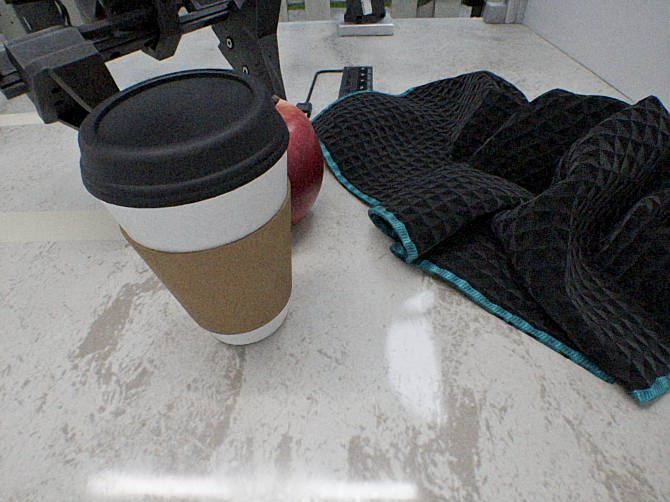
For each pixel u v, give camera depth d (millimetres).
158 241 106
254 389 153
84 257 214
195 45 541
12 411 147
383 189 246
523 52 467
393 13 948
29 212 249
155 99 114
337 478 128
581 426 136
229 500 123
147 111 108
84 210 248
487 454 131
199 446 137
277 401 149
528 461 129
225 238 109
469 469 128
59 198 260
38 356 166
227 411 146
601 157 160
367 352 163
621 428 135
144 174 89
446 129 290
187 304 136
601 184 162
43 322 180
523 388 149
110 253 216
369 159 269
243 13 209
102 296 192
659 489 119
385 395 149
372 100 302
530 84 386
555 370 153
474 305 180
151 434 140
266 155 103
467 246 196
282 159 114
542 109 210
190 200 93
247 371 159
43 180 280
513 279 186
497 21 579
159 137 97
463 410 143
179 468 131
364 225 226
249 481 128
